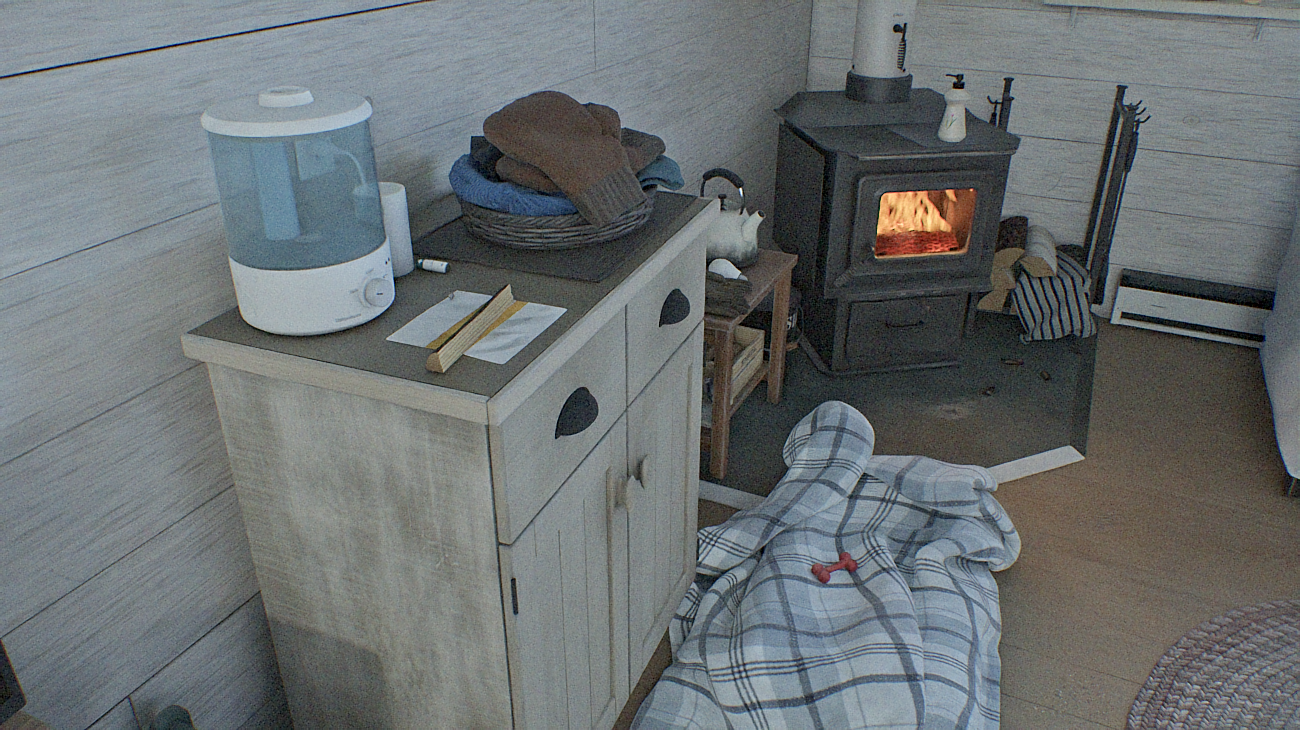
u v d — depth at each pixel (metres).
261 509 1.271
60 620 1.153
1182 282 3.135
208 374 1.285
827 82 3.414
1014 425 2.637
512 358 1.093
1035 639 1.930
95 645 1.206
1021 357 3.007
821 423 2.123
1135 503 2.348
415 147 1.576
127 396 1.177
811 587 1.845
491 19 1.691
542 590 1.257
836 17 3.308
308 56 1.329
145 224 1.152
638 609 1.642
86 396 1.126
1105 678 1.835
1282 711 1.747
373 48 1.441
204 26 1.169
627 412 1.422
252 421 1.200
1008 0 3.050
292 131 1.025
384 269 1.175
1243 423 2.690
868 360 2.901
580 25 1.966
